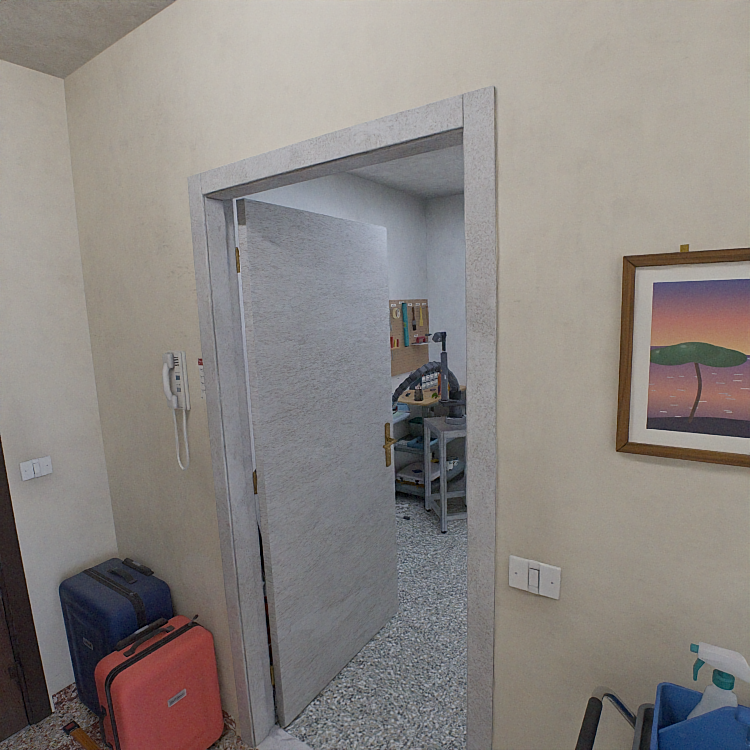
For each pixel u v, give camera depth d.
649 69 0.823
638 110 0.843
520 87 0.950
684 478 0.888
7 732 1.872
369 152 1.169
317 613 2.066
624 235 0.887
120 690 1.521
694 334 0.840
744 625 0.863
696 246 0.826
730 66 0.759
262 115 1.346
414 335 4.550
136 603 1.816
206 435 1.711
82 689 1.982
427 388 4.583
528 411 1.041
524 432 1.053
